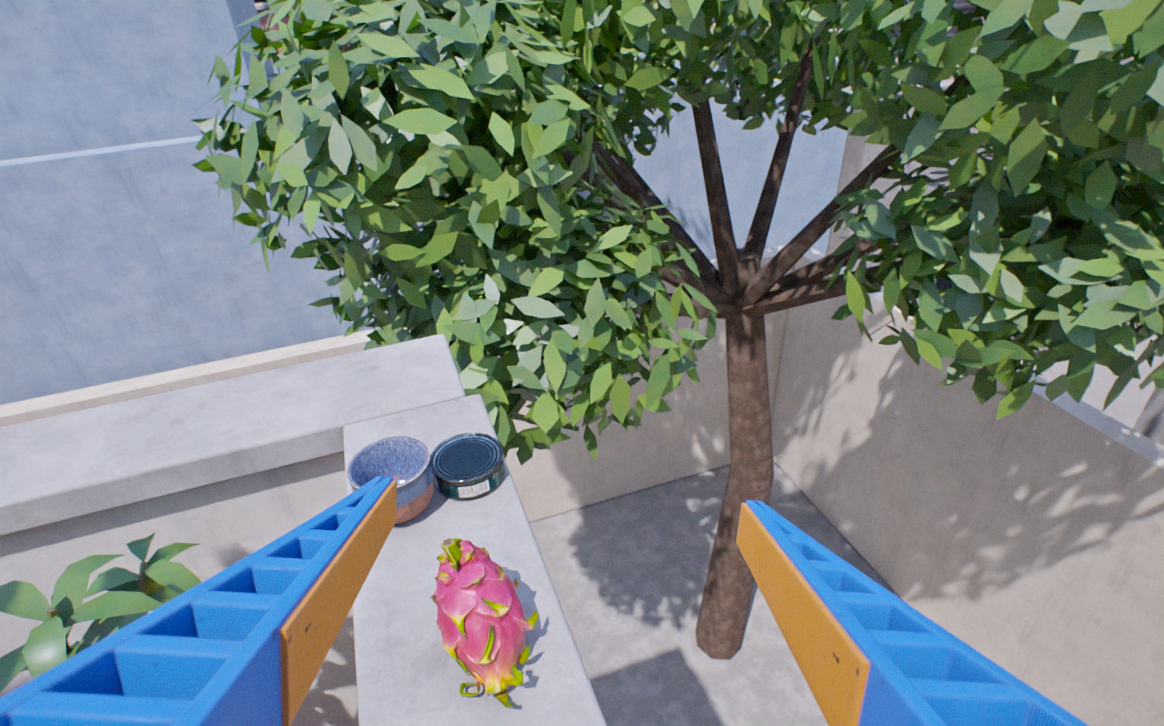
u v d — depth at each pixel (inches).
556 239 70.43
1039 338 66.09
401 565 25.42
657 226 72.80
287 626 3.50
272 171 64.98
